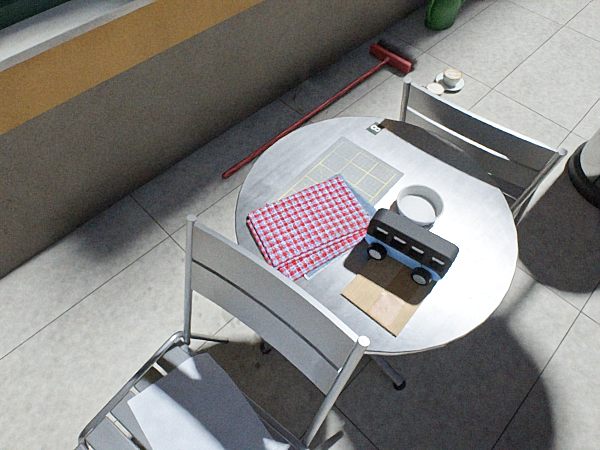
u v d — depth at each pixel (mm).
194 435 908
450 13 2496
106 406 950
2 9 1168
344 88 2196
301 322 722
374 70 2289
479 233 877
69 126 1433
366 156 989
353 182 945
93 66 1365
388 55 2329
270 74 2042
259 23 1783
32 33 1188
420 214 896
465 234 875
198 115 1857
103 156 1617
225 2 1589
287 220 868
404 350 739
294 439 919
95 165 1615
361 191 931
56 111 1366
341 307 783
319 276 817
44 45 1177
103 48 1352
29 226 1562
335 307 782
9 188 1410
